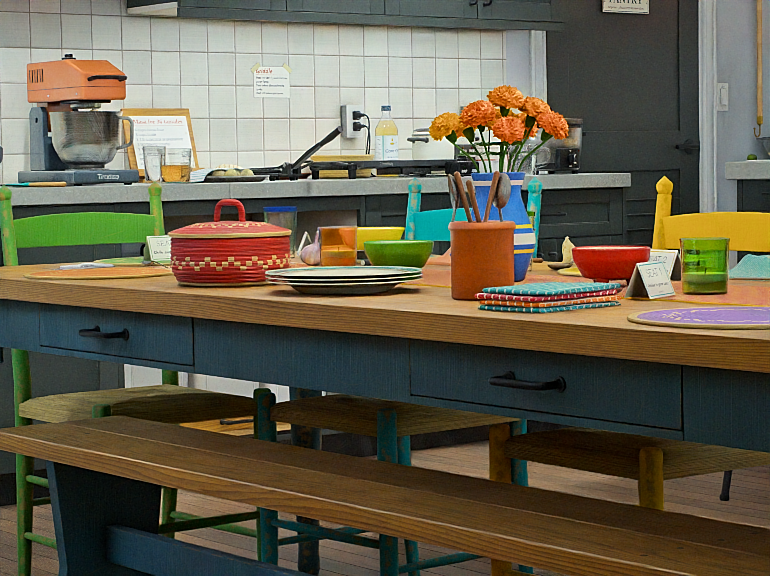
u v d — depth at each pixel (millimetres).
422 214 4411
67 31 6253
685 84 8052
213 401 4239
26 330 3793
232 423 5903
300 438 4510
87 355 3613
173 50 6502
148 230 4574
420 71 7163
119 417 3972
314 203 6106
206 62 6584
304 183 6055
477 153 3361
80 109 6294
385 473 3209
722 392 2398
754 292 2981
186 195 5789
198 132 6576
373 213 6253
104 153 5804
